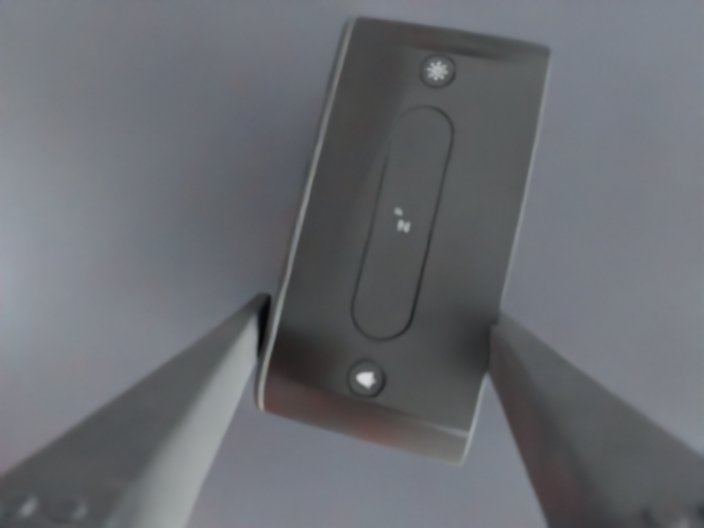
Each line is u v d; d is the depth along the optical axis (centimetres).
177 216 22.9
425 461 20.2
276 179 22.3
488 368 12.5
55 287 23.8
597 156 20.1
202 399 9.3
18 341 23.9
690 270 19.1
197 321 22.4
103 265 23.4
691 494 6.0
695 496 6.0
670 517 5.6
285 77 22.7
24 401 23.6
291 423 21.3
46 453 7.2
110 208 23.6
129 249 23.2
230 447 21.6
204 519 21.5
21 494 6.2
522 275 20.2
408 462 20.3
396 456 20.4
